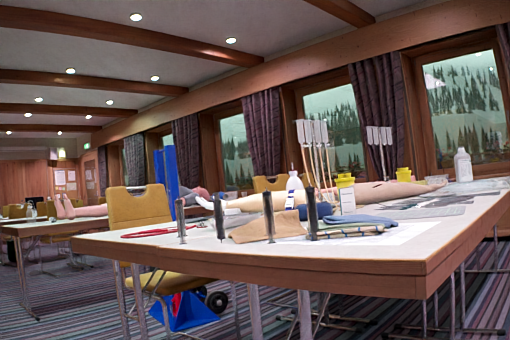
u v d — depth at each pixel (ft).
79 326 8.101
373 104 14.444
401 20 13.382
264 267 2.602
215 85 20.362
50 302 10.231
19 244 8.973
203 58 16.576
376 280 2.043
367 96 14.770
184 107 22.223
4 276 14.233
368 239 2.691
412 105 14.082
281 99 18.183
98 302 10.227
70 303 10.140
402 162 14.024
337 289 2.214
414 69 14.736
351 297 8.834
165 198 7.529
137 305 4.284
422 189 6.231
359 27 14.537
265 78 17.992
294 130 18.491
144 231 4.808
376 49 14.160
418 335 6.018
